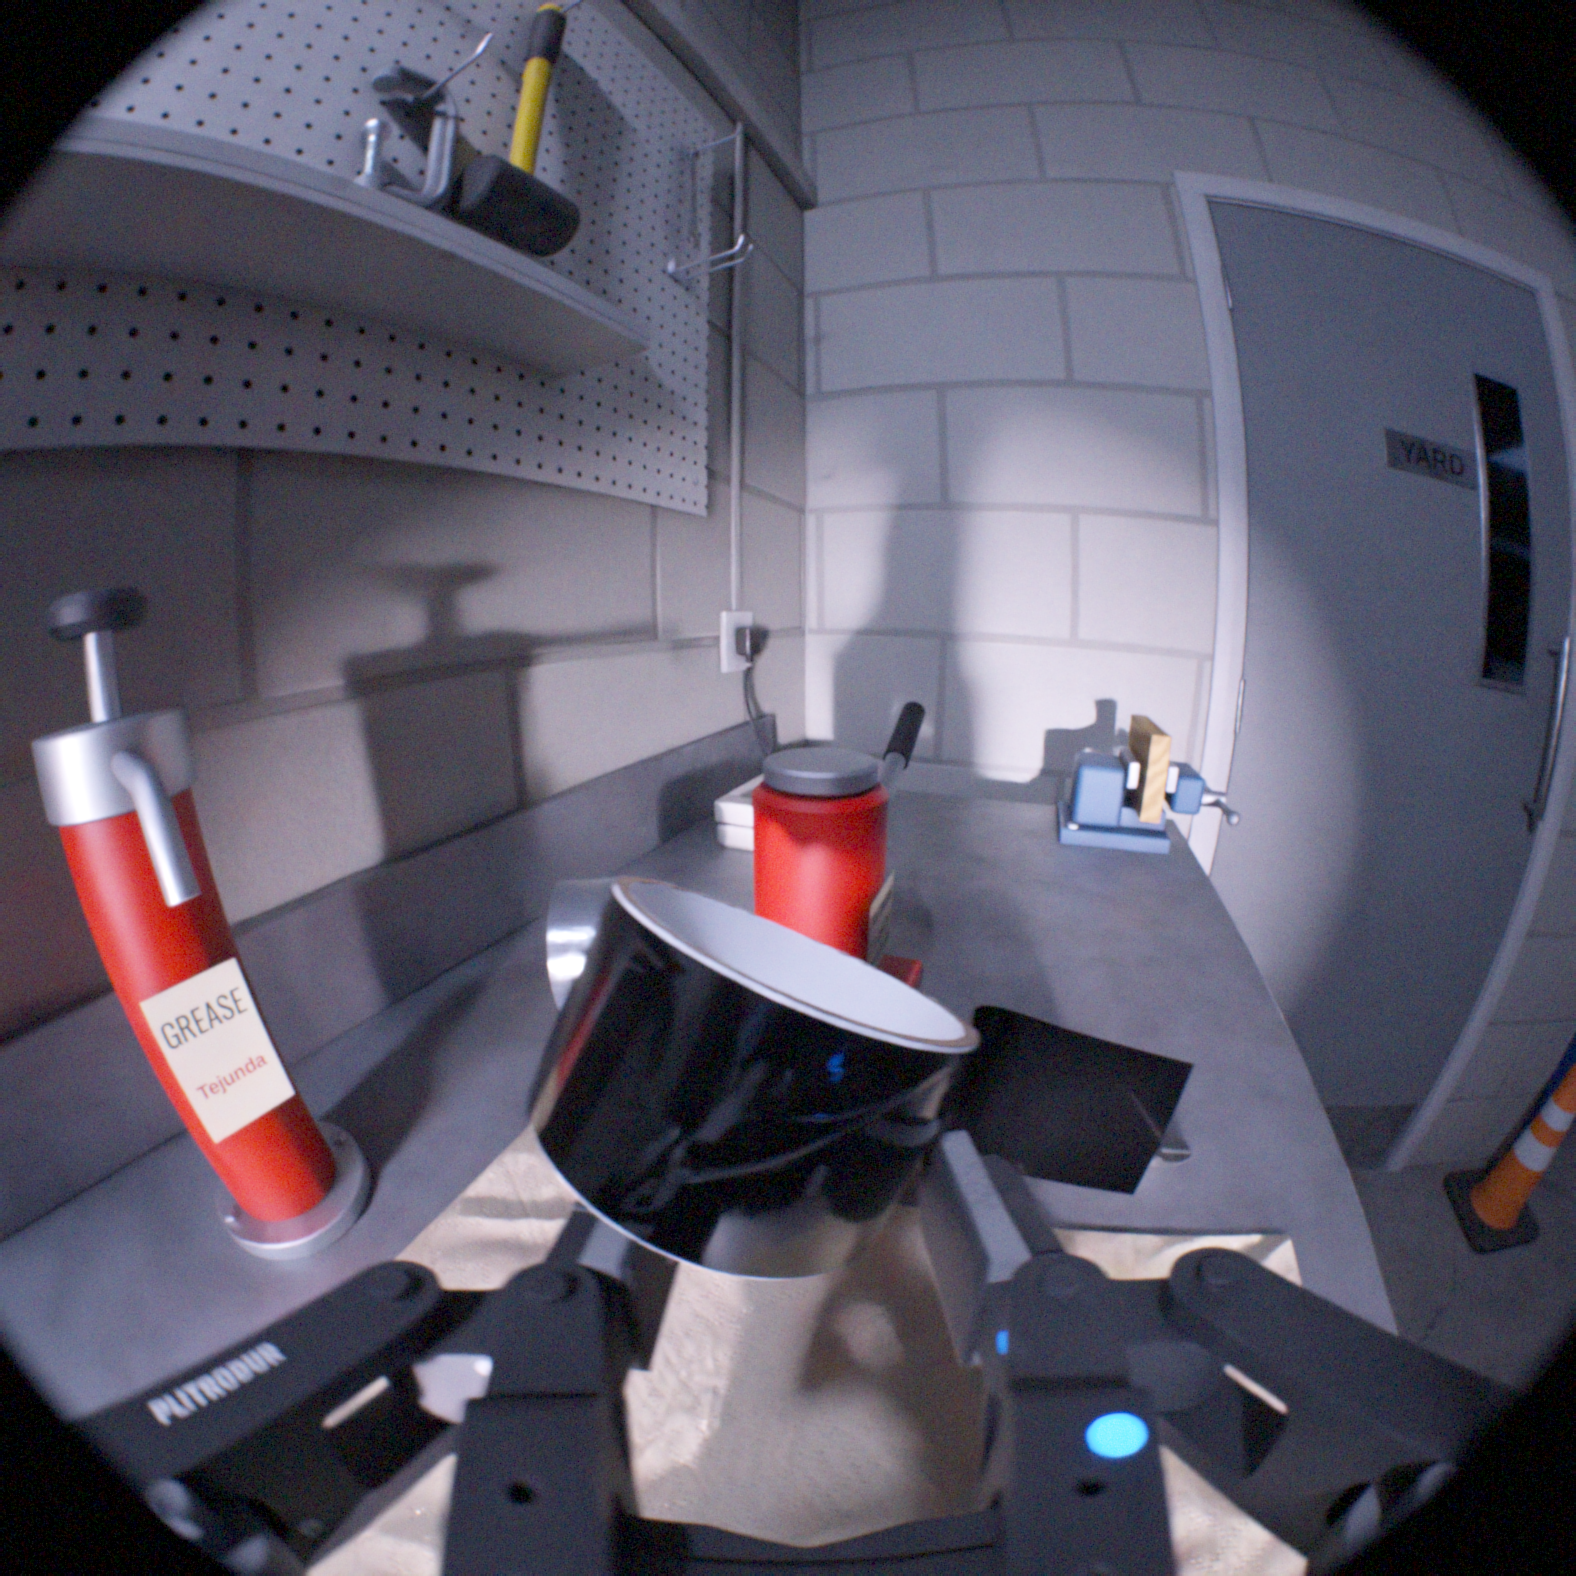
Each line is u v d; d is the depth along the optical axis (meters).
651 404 0.555
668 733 0.717
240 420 0.210
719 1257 0.062
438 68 0.199
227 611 0.248
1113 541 0.844
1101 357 0.760
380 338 0.274
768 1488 0.107
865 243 0.842
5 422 0.085
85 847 0.114
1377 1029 0.787
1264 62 0.358
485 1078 0.307
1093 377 0.776
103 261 0.092
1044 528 0.884
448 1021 0.354
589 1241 0.061
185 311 0.153
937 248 0.800
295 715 0.302
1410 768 0.693
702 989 0.068
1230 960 0.401
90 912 0.119
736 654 0.829
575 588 0.537
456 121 0.228
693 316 0.589
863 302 0.883
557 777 0.547
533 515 0.471
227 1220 0.153
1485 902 0.642
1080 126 0.604
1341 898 0.794
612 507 0.566
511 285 0.269
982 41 0.582
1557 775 0.516
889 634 1.038
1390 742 0.704
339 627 0.324
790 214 0.817
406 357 0.297
